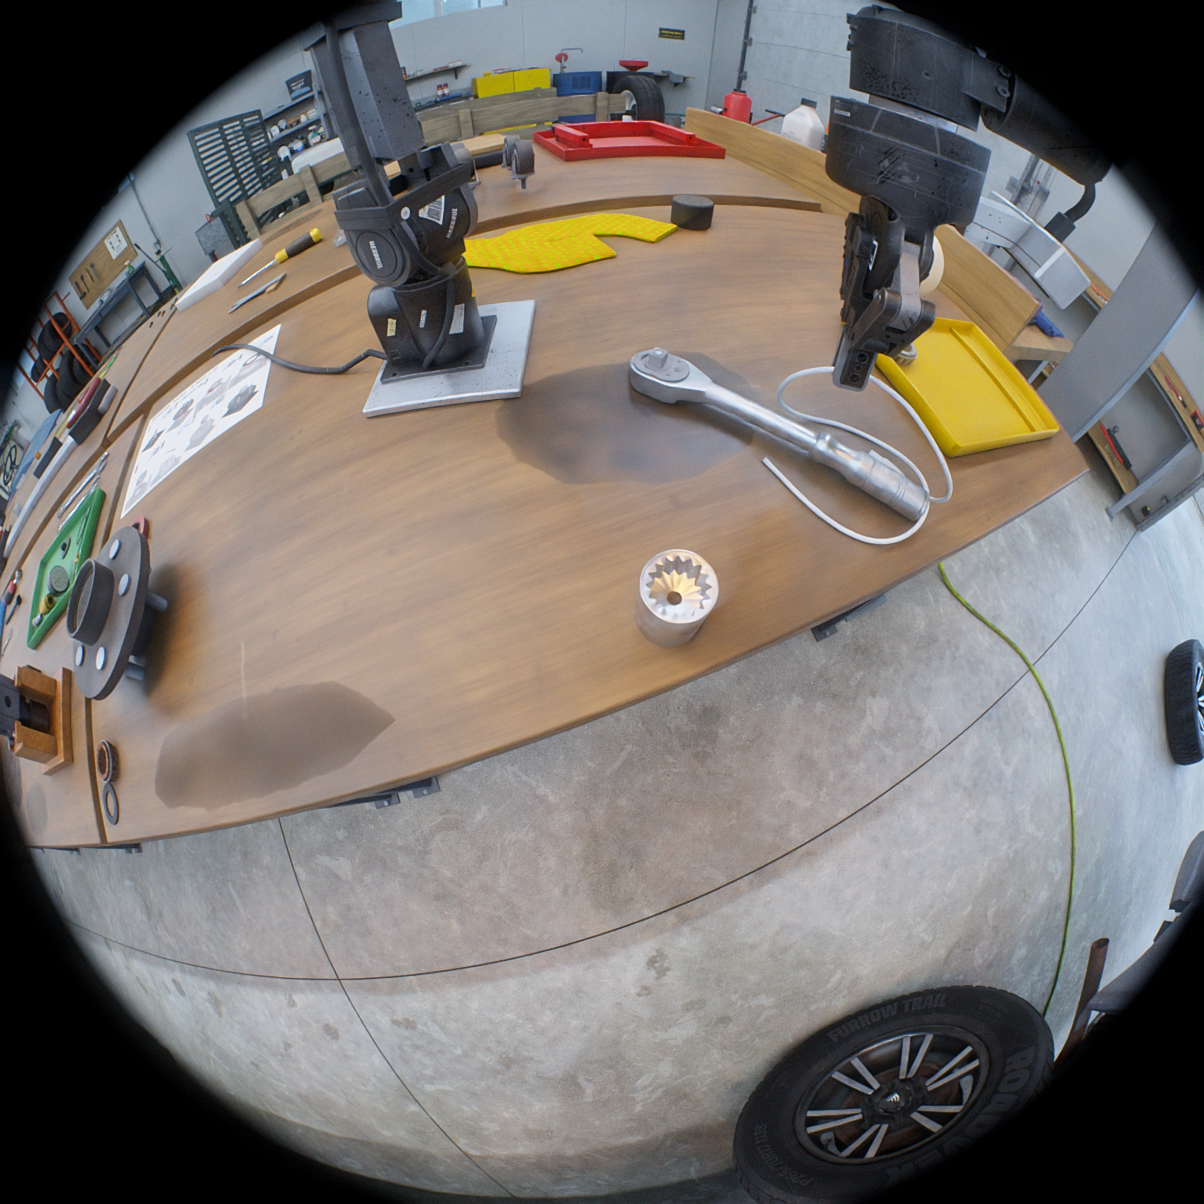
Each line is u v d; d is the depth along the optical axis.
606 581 0.262
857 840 0.943
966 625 1.173
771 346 0.353
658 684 0.240
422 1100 0.566
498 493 0.283
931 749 1.029
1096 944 0.350
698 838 0.954
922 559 0.276
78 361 1.506
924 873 0.893
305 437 0.305
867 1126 0.299
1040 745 1.015
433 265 0.217
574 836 0.950
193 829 0.181
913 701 1.082
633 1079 0.672
